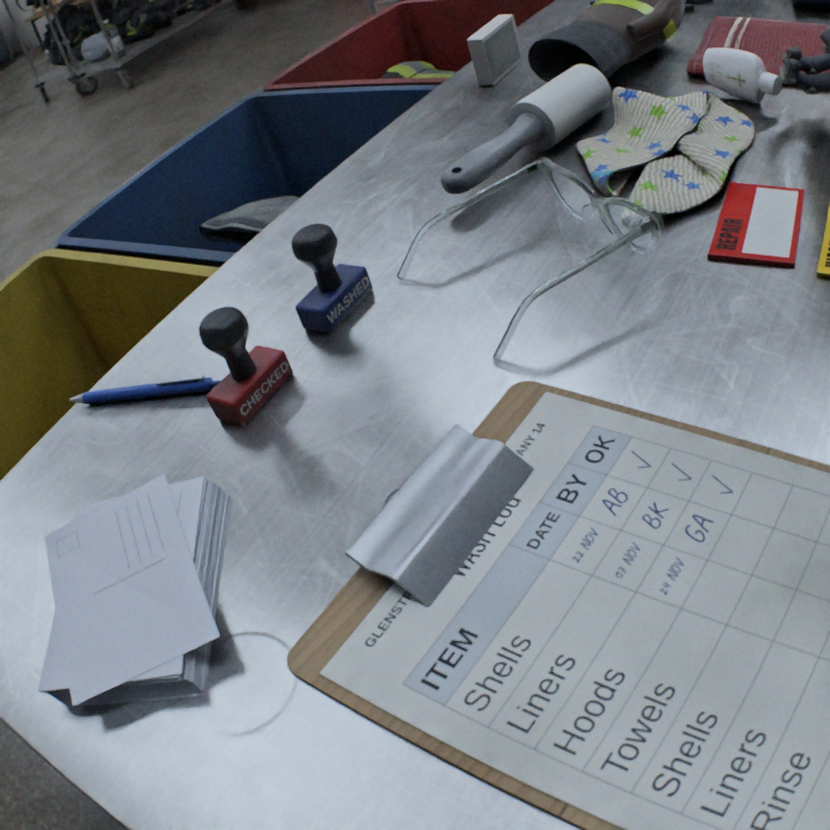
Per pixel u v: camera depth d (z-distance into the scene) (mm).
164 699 409
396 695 376
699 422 457
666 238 595
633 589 385
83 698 395
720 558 383
